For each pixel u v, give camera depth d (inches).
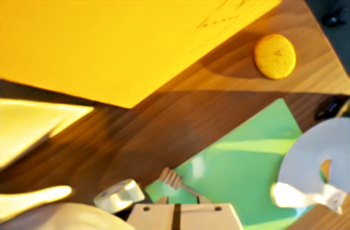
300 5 13.23
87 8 1.97
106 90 5.25
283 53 12.72
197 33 6.24
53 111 8.04
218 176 12.55
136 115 12.50
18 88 5.40
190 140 12.77
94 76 3.81
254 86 13.04
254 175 12.73
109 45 3.08
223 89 12.88
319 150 12.71
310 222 13.51
